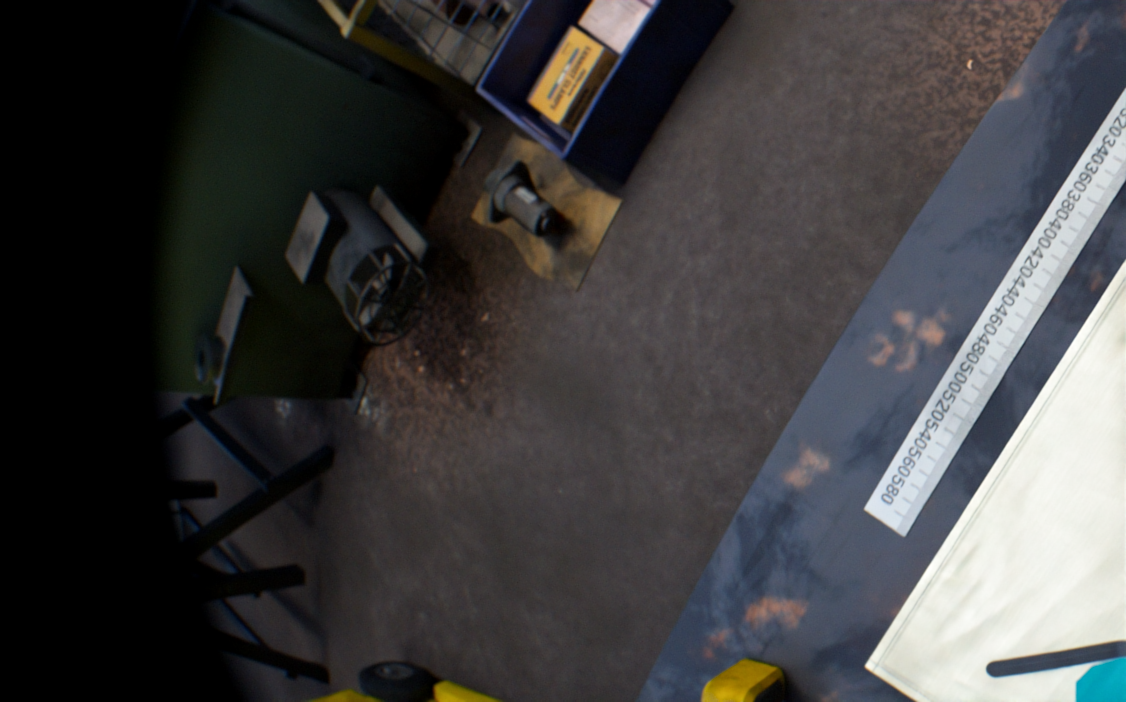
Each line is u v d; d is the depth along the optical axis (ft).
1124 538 1.622
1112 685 1.585
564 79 4.548
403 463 4.551
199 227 2.652
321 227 3.321
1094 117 1.726
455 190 4.784
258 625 4.348
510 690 4.360
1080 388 1.657
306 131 3.283
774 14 4.880
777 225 4.719
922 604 1.608
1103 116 1.726
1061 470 1.639
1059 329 1.676
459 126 4.692
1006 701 1.582
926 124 4.778
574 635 4.420
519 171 4.497
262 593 4.390
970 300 1.684
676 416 4.590
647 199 4.749
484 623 4.418
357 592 4.422
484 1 4.301
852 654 1.599
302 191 3.430
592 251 4.699
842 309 4.657
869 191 4.736
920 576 1.619
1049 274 1.685
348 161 3.737
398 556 4.466
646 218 4.735
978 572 1.616
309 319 3.856
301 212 3.482
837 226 4.714
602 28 4.563
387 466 4.548
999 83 4.803
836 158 4.761
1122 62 1.740
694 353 4.634
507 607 4.435
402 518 4.502
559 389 4.613
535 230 4.370
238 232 2.989
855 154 4.763
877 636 1.604
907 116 4.786
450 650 4.386
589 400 4.604
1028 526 1.626
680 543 4.499
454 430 4.581
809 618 1.609
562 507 4.522
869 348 1.675
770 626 1.606
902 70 4.820
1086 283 1.686
